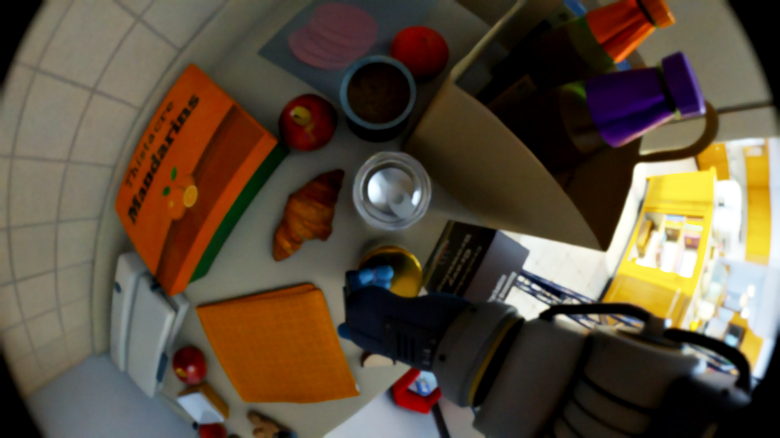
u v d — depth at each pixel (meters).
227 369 0.316
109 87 0.121
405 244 0.336
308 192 0.278
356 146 0.321
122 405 0.195
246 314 0.313
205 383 0.323
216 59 0.270
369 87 0.279
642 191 1.410
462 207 0.338
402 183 0.223
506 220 0.257
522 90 0.197
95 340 0.215
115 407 0.170
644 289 0.967
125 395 0.228
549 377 0.068
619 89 0.070
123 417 0.171
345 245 0.330
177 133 0.210
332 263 0.331
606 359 0.050
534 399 0.068
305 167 0.318
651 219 1.246
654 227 1.208
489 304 0.110
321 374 0.331
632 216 1.410
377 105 0.291
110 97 0.132
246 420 0.343
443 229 0.338
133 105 0.182
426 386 1.181
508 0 0.264
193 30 0.193
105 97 0.123
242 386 0.322
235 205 0.275
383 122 0.273
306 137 0.256
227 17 0.219
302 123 0.256
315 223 0.277
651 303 0.849
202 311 0.308
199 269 0.281
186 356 0.278
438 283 0.264
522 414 0.068
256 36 0.292
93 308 0.211
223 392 0.335
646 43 0.121
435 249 0.330
